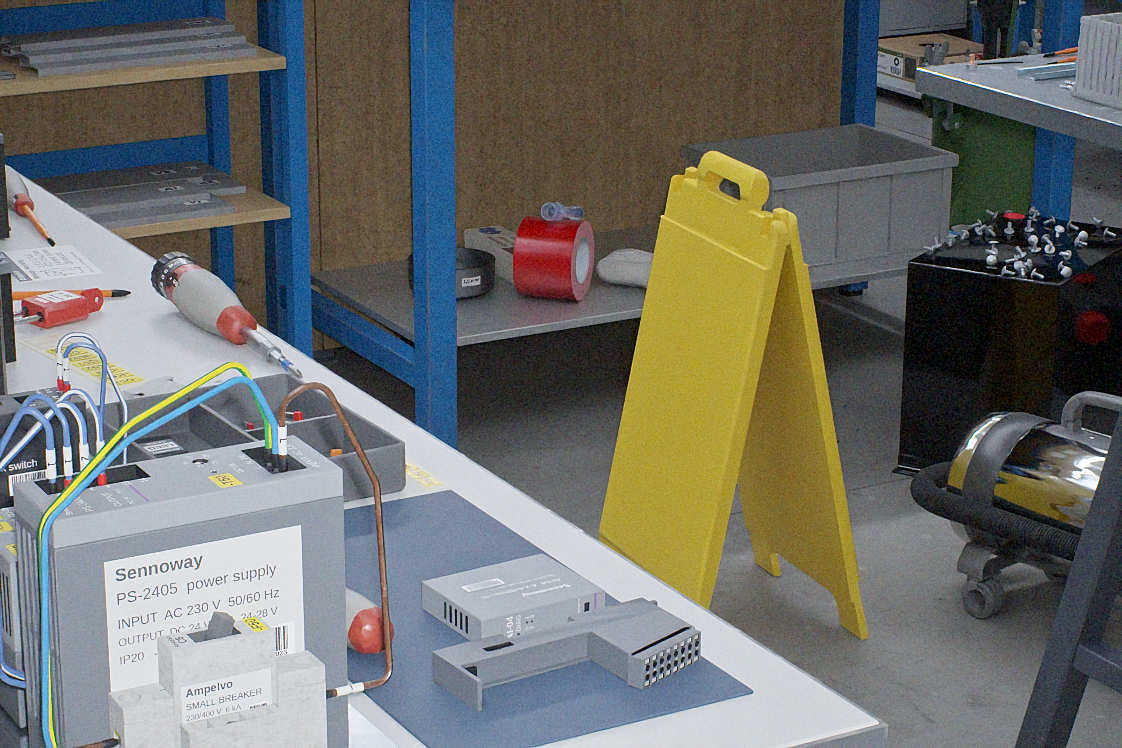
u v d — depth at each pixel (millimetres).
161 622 1039
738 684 1171
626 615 1209
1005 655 3414
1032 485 3433
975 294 3962
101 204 3997
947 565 3717
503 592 1234
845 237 4508
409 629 1228
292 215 4085
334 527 1068
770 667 1194
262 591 1058
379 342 4100
